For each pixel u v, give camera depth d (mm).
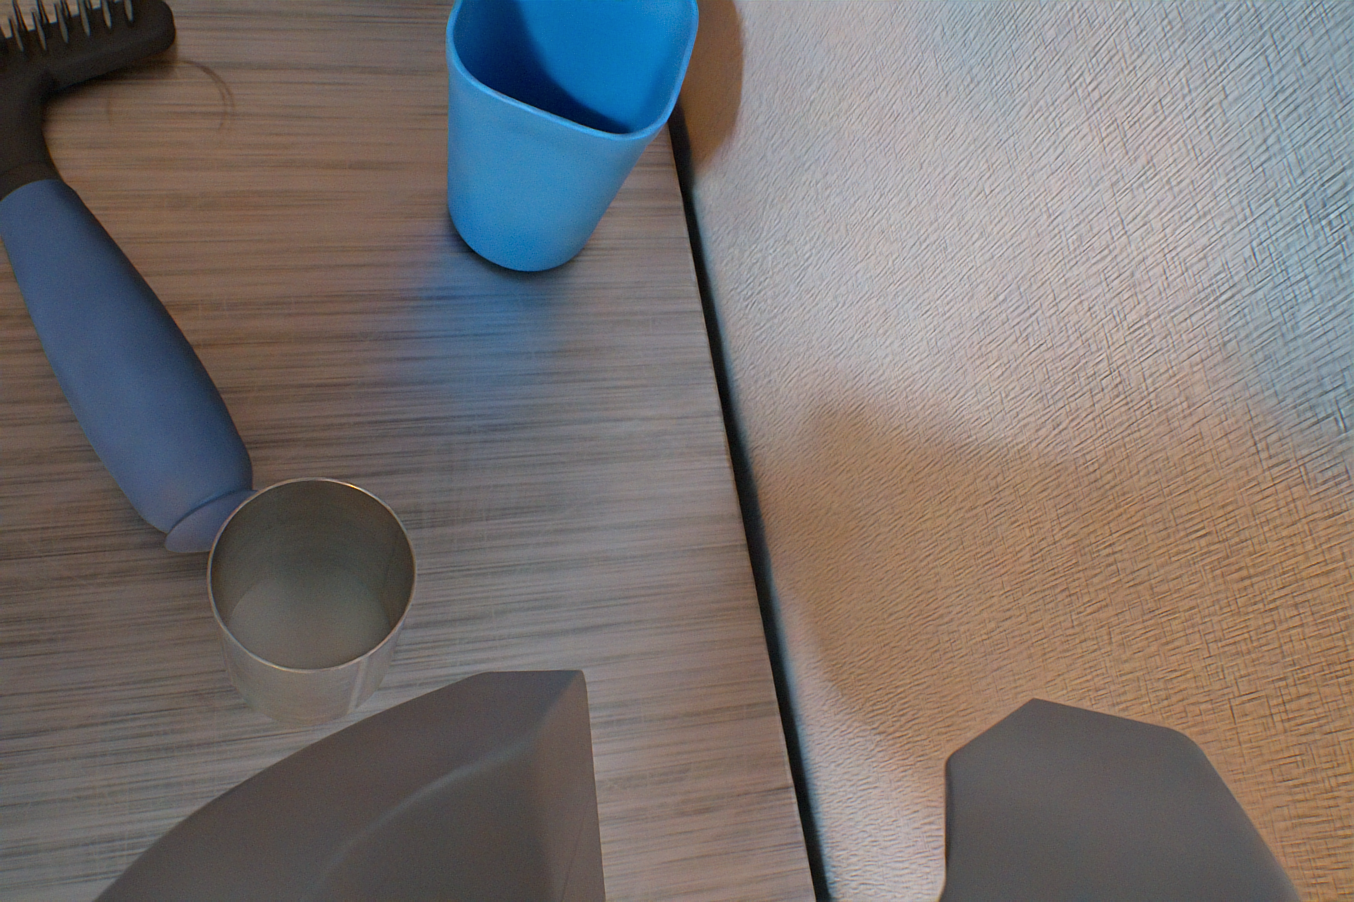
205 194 418
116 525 376
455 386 418
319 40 449
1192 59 230
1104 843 97
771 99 410
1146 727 126
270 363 405
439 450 409
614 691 397
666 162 469
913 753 349
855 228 360
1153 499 249
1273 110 213
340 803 107
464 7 355
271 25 446
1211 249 229
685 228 462
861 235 357
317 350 410
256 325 408
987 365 301
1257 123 217
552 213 392
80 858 345
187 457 354
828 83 370
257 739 367
